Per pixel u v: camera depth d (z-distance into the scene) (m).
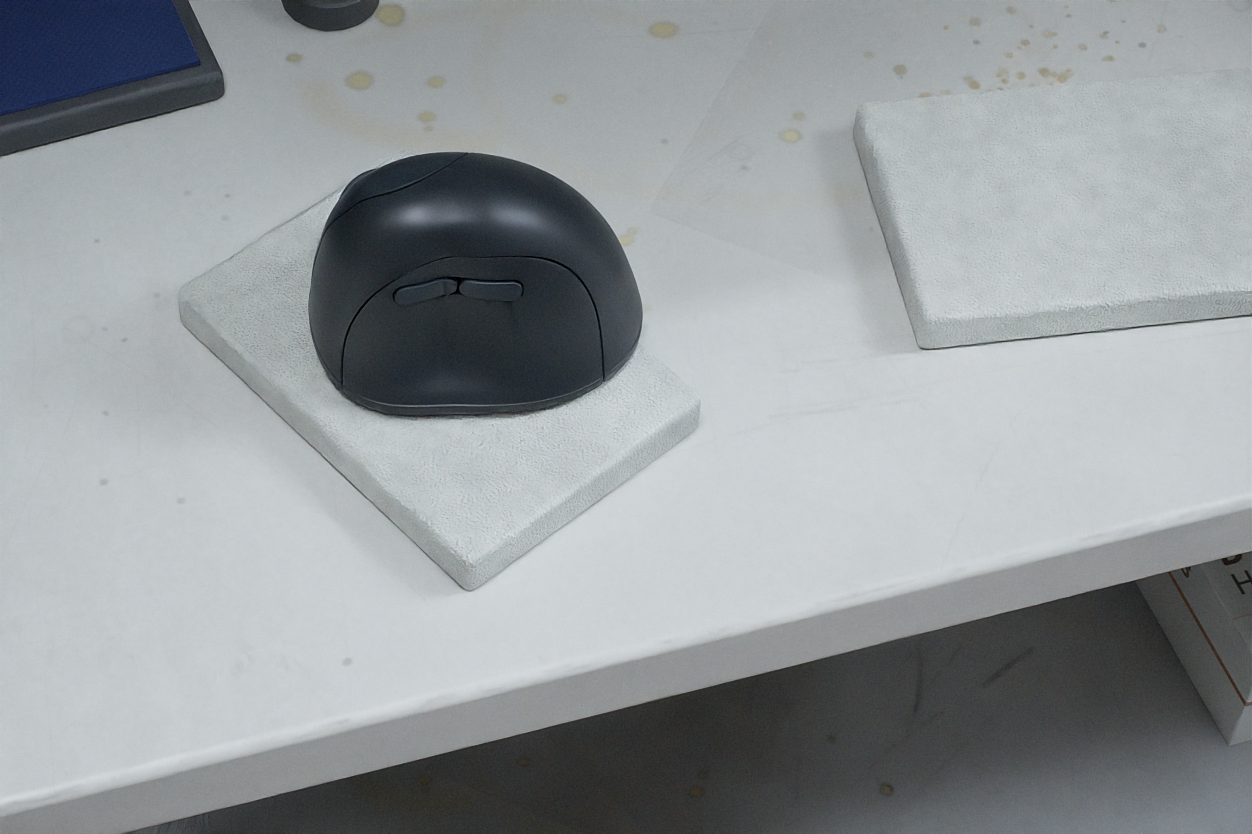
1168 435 0.866
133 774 0.778
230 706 0.791
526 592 0.819
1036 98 0.926
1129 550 0.852
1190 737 1.277
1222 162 0.913
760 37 0.958
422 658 0.804
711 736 1.264
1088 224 0.894
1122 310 0.881
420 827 1.228
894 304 0.891
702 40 0.956
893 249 0.895
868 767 1.258
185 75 0.917
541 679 0.804
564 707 0.819
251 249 0.869
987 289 0.876
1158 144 0.917
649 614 0.817
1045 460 0.858
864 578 0.828
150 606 0.809
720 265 0.897
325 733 0.790
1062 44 0.964
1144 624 1.312
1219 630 1.245
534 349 0.824
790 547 0.834
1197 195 0.904
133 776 0.778
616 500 0.840
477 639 0.809
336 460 0.835
